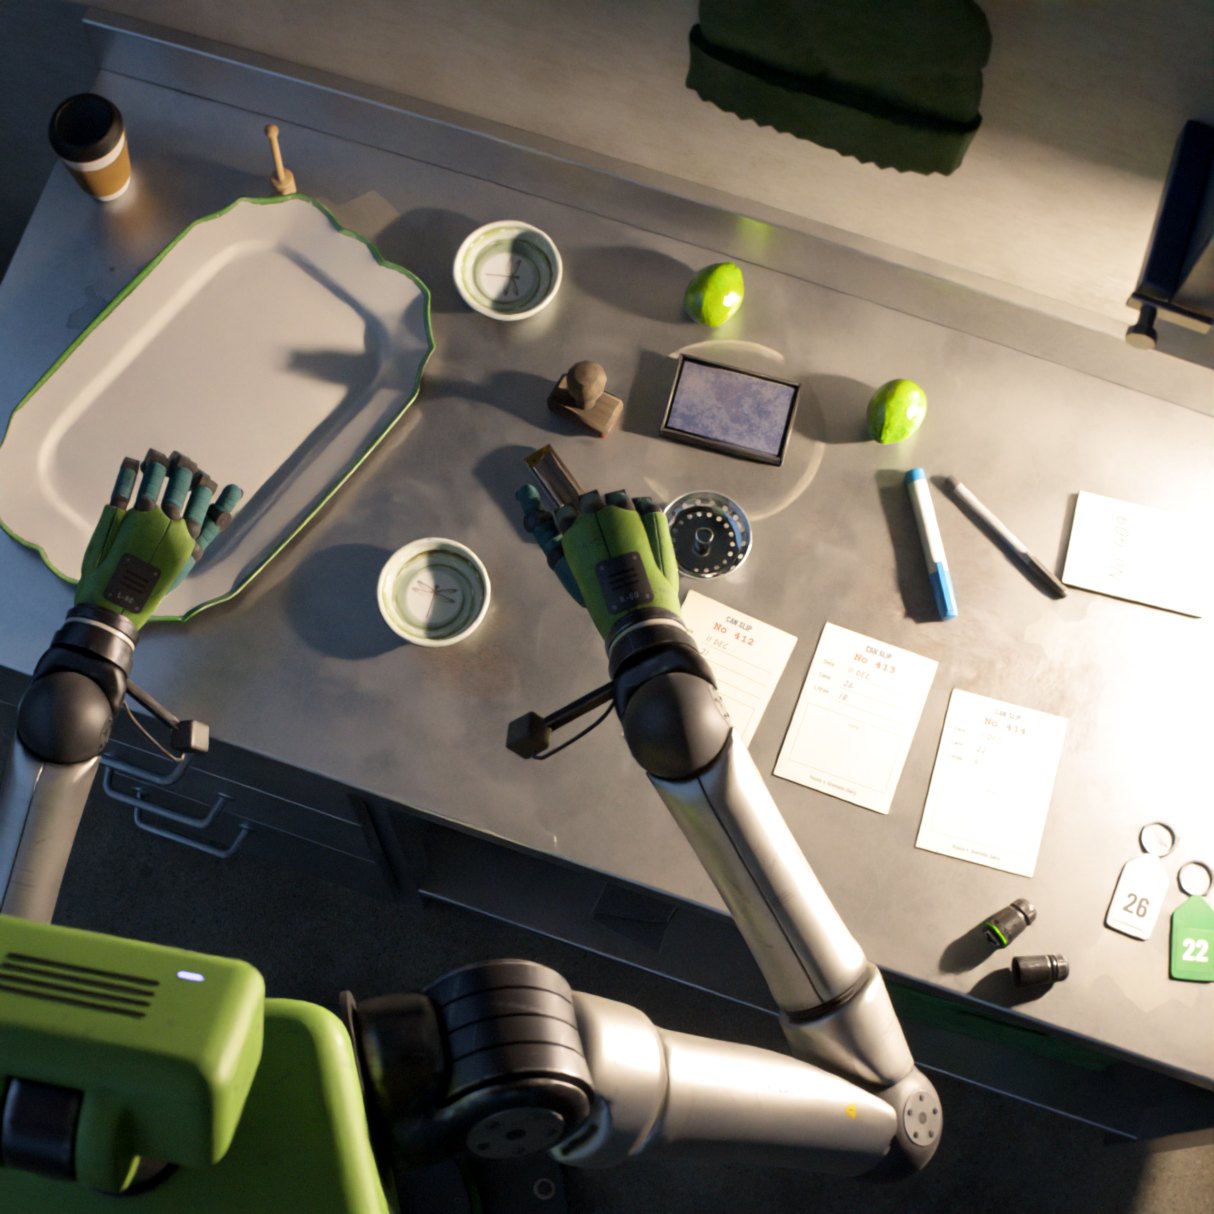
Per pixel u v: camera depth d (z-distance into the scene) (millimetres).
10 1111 1000
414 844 2223
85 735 1560
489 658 1737
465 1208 2359
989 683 1724
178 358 1792
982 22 1294
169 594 1739
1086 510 1744
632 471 1766
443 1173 2367
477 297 1789
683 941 2383
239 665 1741
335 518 1764
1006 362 1779
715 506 1743
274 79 1768
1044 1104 2337
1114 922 1680
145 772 1869
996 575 1742
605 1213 2493
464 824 1712
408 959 2558
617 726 1724
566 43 1592
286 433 1776
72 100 1732
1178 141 1411
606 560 1469
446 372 1788
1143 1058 1662
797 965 1441
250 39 1750
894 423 1726
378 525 1762
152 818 2431
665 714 1389
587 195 1784
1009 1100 2507
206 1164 1023
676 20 1510
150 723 1764
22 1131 1001
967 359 1780
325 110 1793
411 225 1816
